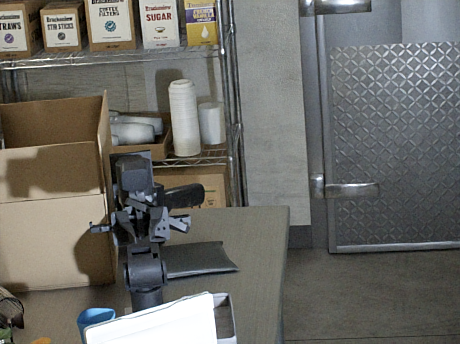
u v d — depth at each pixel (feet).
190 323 5.750
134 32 14.099
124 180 6.759
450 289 14.535
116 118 15.025
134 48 14.159
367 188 15.401
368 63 14.905
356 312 14.146
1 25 14.109
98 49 14.192
